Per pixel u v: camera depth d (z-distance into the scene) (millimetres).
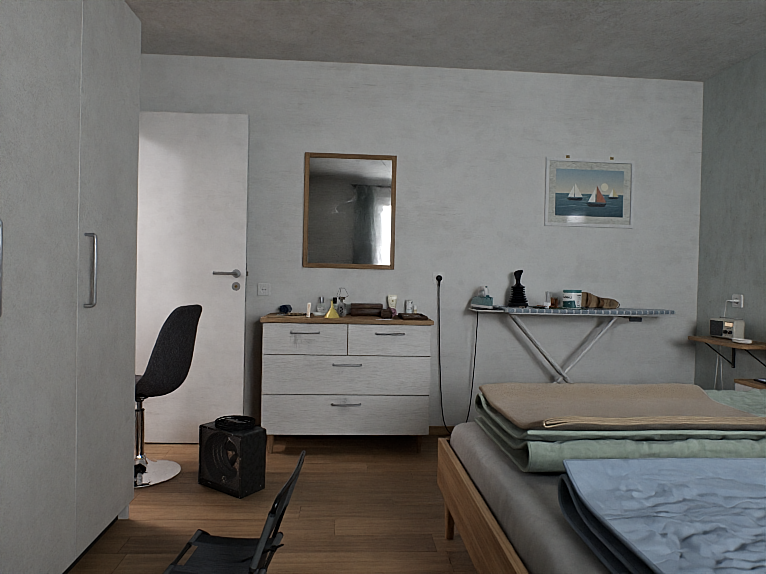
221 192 3213
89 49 1775
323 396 3081
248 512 2331
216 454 2548
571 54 3266
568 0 2633
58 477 1638
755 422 1482
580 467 1202
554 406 1816
